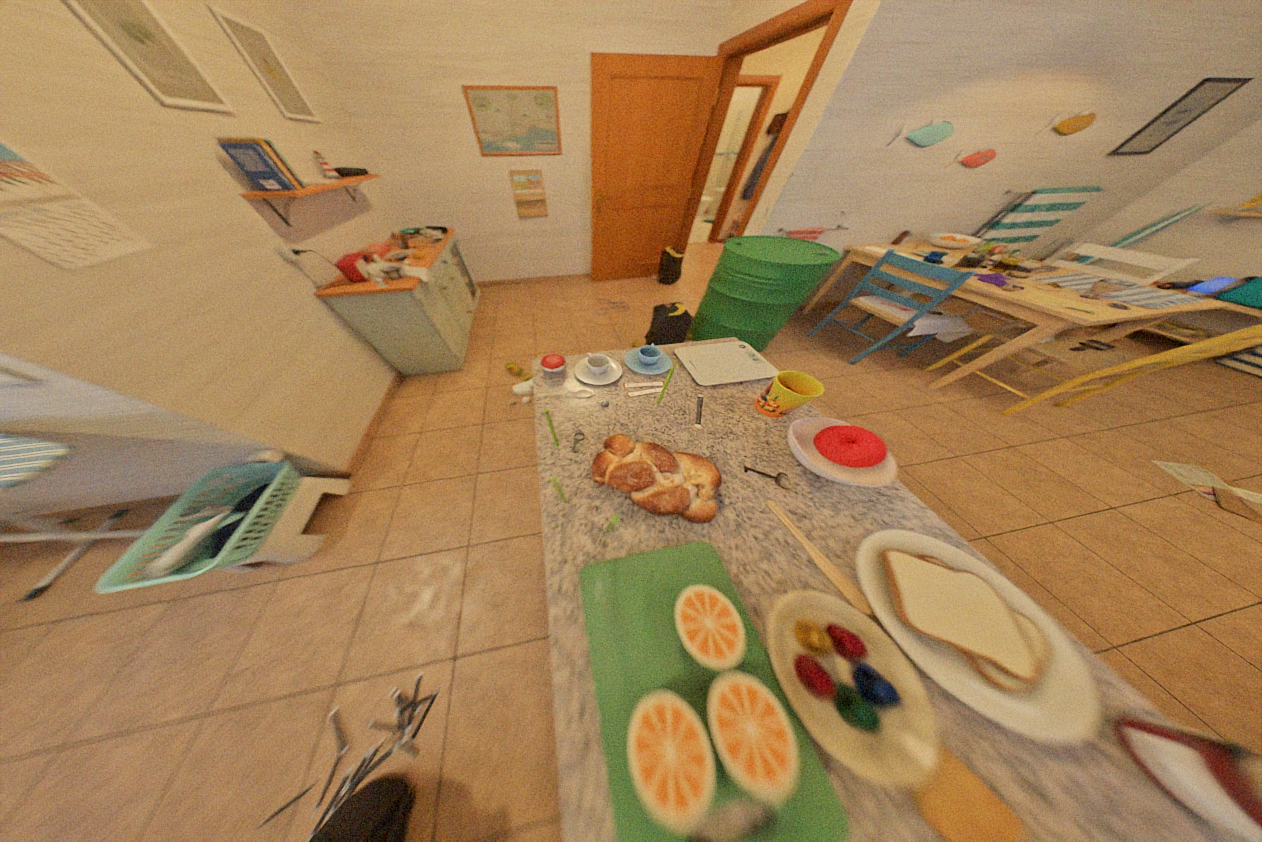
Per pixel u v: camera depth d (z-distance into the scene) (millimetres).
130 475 985
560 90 1878
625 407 620
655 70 1779
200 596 957
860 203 1727
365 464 1346
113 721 750
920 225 1947
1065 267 1705
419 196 2251
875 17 1072
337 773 683
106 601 950
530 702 766
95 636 882
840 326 2276
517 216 2501
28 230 577
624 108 1909
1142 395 1632
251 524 921
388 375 1712
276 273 1108
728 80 1919
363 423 1428
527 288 2958
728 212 3806
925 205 1817
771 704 266
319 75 1586
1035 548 1035
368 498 1216
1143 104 1509
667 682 296
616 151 2105
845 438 483
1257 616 882
